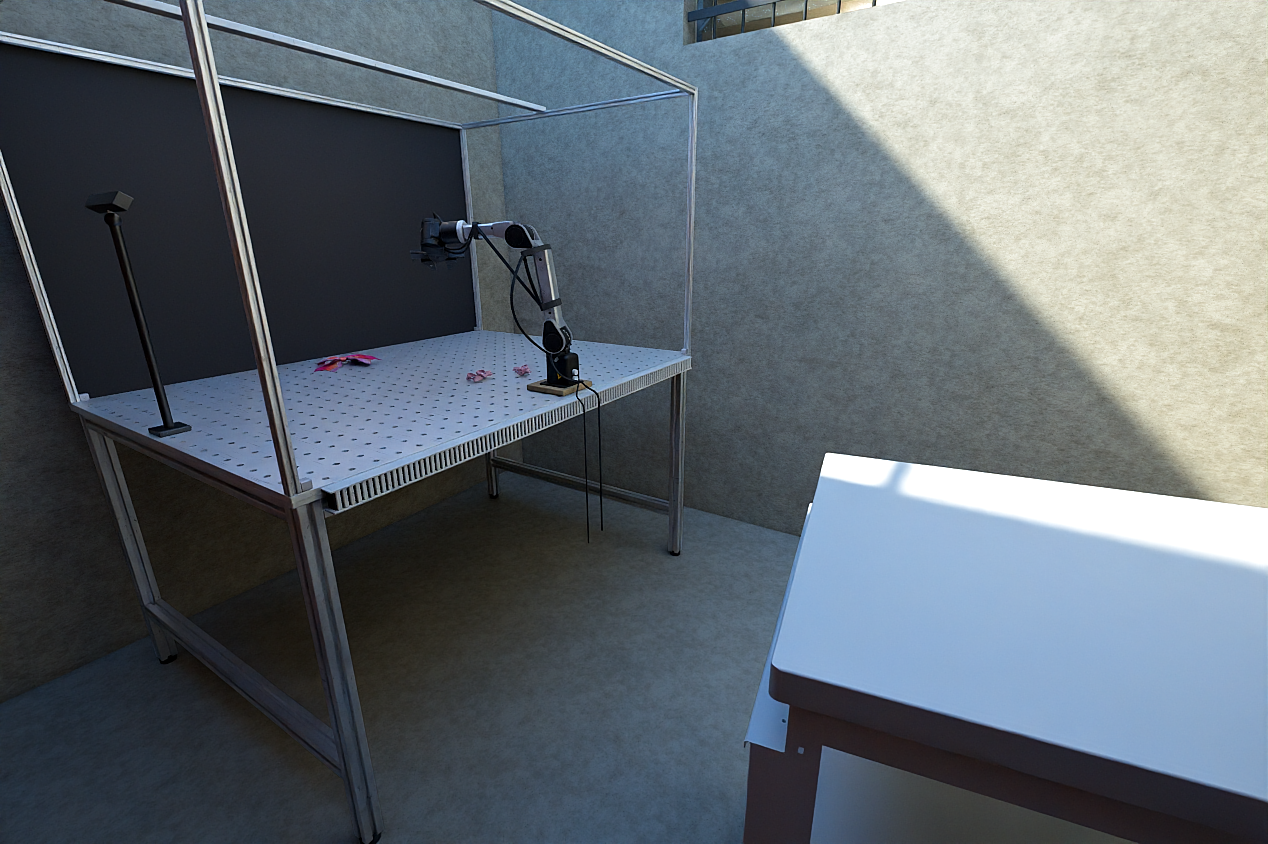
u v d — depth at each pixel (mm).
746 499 2580
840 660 550
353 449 1159
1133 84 1571
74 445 1660
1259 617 606
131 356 1611
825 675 531
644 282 2570
